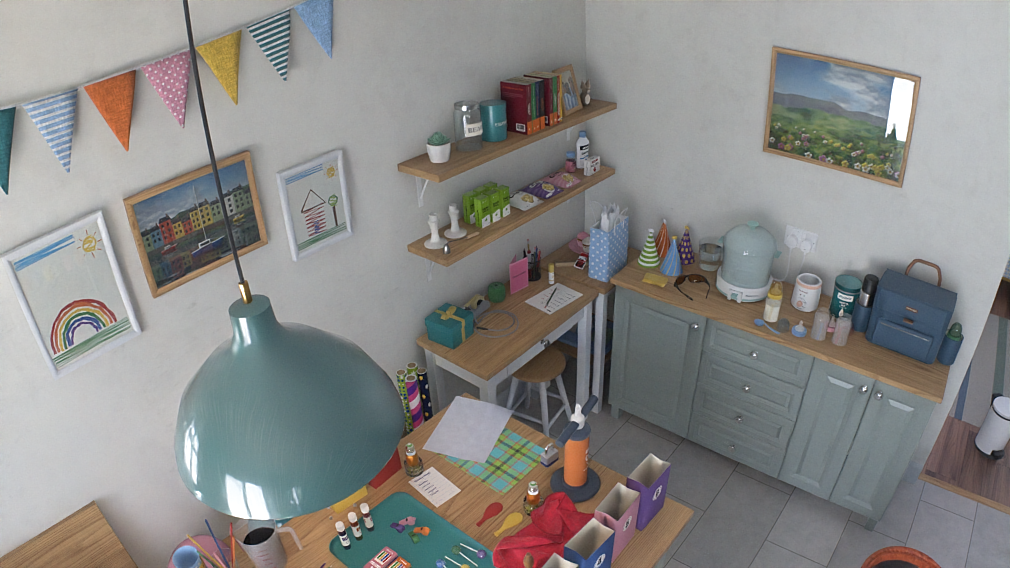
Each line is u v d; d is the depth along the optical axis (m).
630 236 3.157
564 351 3.183
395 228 2.297
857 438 2.241
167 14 1.400
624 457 2.923
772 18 2.233
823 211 2.433
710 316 2.482
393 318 2.430
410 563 1.612
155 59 1.420
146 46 1.387
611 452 2.957
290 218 1.898
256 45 1.641
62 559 1.485
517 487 1.849
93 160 1.372
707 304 2.536
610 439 3.033
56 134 1.245
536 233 3.004
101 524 1.586
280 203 1.882
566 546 1.455
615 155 3.013
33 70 1.171
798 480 2.514
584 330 2.866
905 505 2.464
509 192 2.751
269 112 1.750
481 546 1.647
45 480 1.448
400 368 2.546
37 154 1.243
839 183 2.337
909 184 2.135
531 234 2.975
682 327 2.618
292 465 0.776
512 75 2.528
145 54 1.392
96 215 1.397
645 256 2.805
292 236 1.925
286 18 1.660
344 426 0.822
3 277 1.249
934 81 1.909
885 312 2.146
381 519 1.747
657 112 2.764
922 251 2.196
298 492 0.777
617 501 1.648
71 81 1.257
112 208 1.454
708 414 2.712
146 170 1.503
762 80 2.377
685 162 2.779
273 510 0.771
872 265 2.371
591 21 2.775
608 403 3.262
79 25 1.224
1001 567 2.079
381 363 2.451
